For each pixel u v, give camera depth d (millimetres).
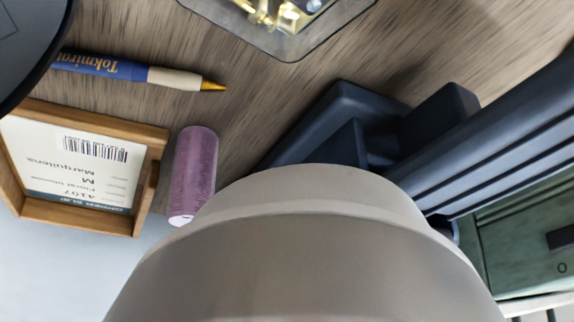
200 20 148
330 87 194
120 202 302
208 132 224
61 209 304
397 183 150
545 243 202
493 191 151
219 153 255
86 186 270
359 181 87
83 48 156
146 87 186
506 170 131
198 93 194
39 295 287
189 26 151
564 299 293
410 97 202
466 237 264
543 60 170
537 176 136
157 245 54
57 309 290
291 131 219
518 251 219
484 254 245
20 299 275
